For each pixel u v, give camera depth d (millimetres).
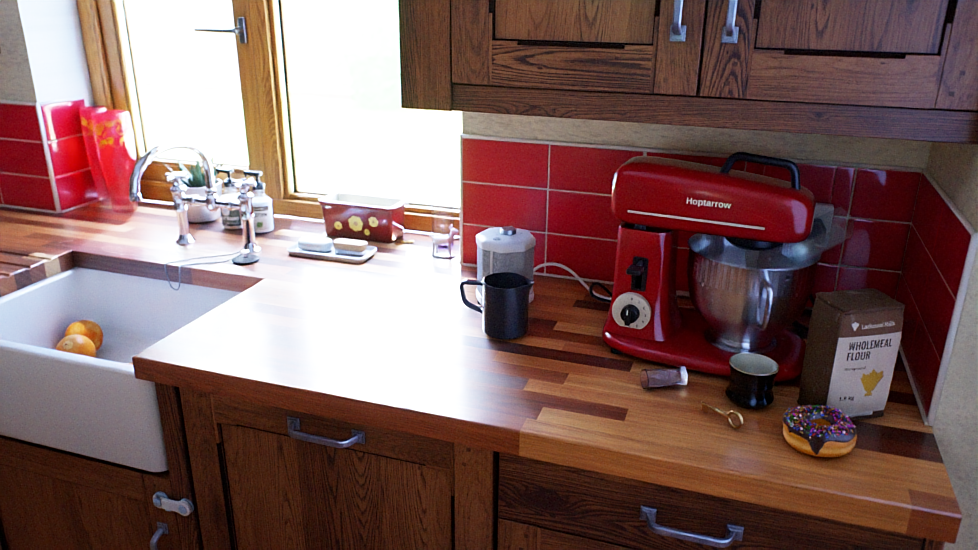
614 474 1161
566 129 1691
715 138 1596
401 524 1381
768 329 1321
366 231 2027
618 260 1420
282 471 1433
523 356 1425
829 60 1167
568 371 1372
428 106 1402
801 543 1126
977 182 1143
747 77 1212
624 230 1396
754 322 1306
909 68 1137
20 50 2109
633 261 1401
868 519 1053
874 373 1193
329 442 1309
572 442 1166
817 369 1208
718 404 1270
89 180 2344
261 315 1587
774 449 1149
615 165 1676
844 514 1062
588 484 1212
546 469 1228
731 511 1146
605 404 1267
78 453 1584
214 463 1472
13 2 2062
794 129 1223
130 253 1935
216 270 1828
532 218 1780
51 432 1587
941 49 1118
